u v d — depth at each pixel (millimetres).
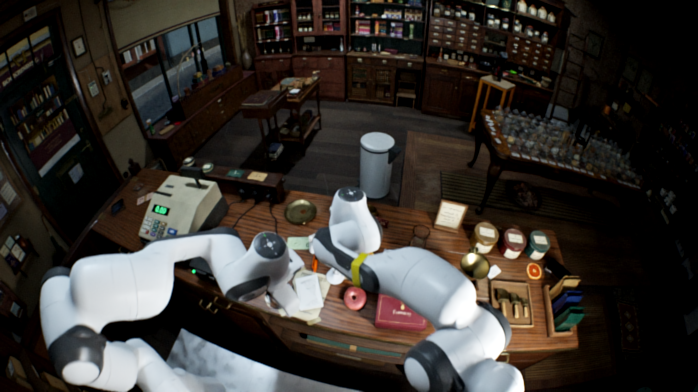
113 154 2340
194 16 3112
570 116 3088
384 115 4023
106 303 255
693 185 1165
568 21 2535
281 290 681
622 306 1506
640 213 2134
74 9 1131
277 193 1329
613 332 1363
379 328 904
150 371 417
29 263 1207
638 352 1096
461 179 2895
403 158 3189
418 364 344
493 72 3327
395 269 476
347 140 3500
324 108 4236
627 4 1528
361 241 655
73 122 1693
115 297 268
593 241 2133
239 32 3902
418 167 3059
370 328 905
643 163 2194
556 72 3220
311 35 3770
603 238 2142
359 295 979
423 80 3984
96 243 1305
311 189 2824
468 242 1167
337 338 1112
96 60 1712
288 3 3515
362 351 1247
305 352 1534
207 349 808
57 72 1288
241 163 3204
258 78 4470
